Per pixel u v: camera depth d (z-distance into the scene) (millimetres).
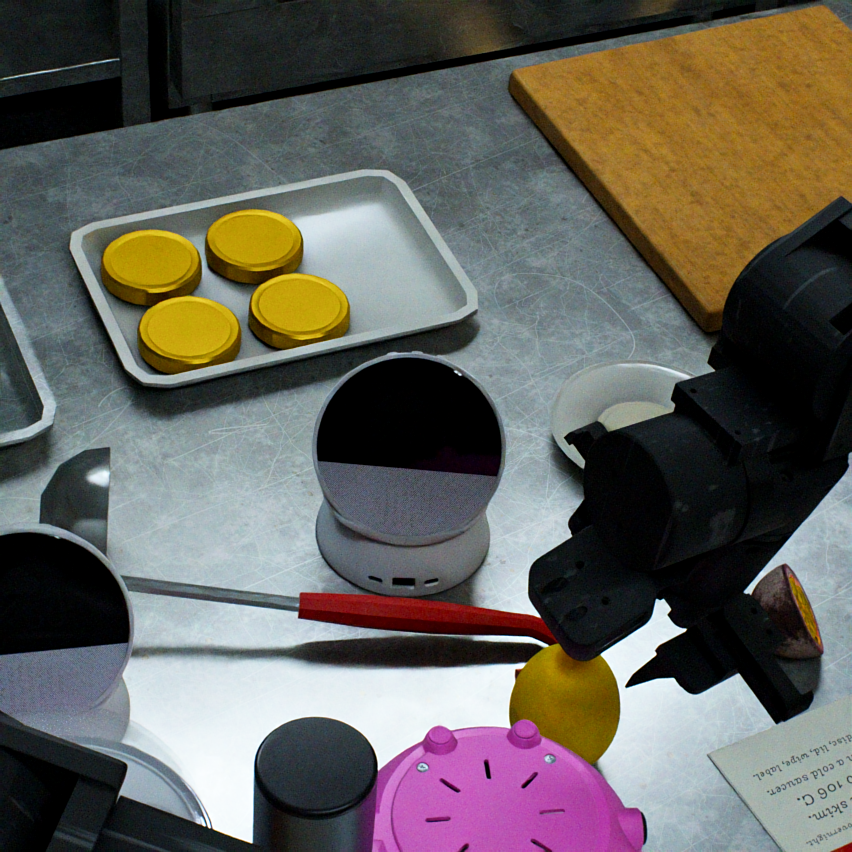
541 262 1516
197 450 1358
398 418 1245
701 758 1207
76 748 549
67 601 1132
